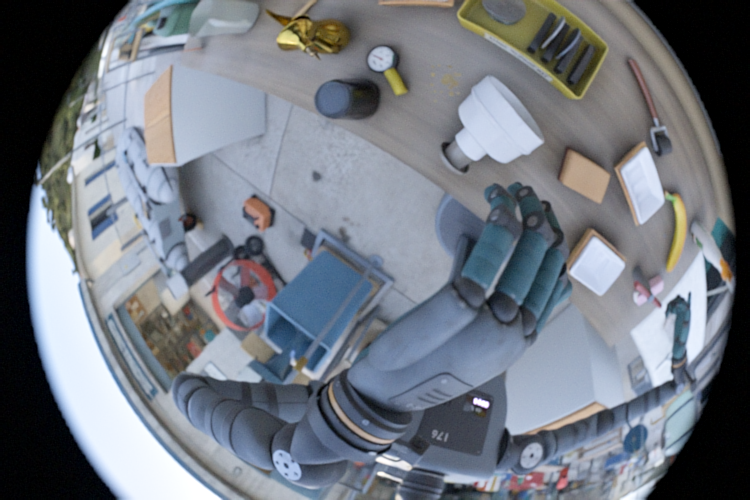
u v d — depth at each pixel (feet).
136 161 4.250
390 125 1.285
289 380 3.109
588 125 0.777
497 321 0.316
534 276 0.332
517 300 0.318
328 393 0.437
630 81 0.424
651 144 0.540
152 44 1.607
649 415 3.815
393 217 4.891
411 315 0.358
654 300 0.713
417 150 1.311
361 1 0.832
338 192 5.081
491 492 13.629
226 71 1.390
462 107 0.872
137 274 9.543
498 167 1.170
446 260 4.921
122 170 5.767
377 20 0.904
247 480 6.374
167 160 3.011
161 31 0.576
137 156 4.240
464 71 0.947
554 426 2.656
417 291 5.667
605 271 1.047
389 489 17.719
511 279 0.325
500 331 0.315
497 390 1.224
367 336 6.657
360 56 1.084
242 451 0.423
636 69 0.313
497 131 0.782
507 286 0.324
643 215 0.706
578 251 1.065
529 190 0.395
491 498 12.943
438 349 0.344
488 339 0.318
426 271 5.267
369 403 0.394
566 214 1.106
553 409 2.852
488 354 0.326
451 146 1.084
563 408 2.633
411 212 4.674
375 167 4.455
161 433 4.920
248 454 0.415
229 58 1.301
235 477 6.157
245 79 1.395
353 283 5.370
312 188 5.289
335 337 4.357
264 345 5.213
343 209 5.267
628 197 0.747
